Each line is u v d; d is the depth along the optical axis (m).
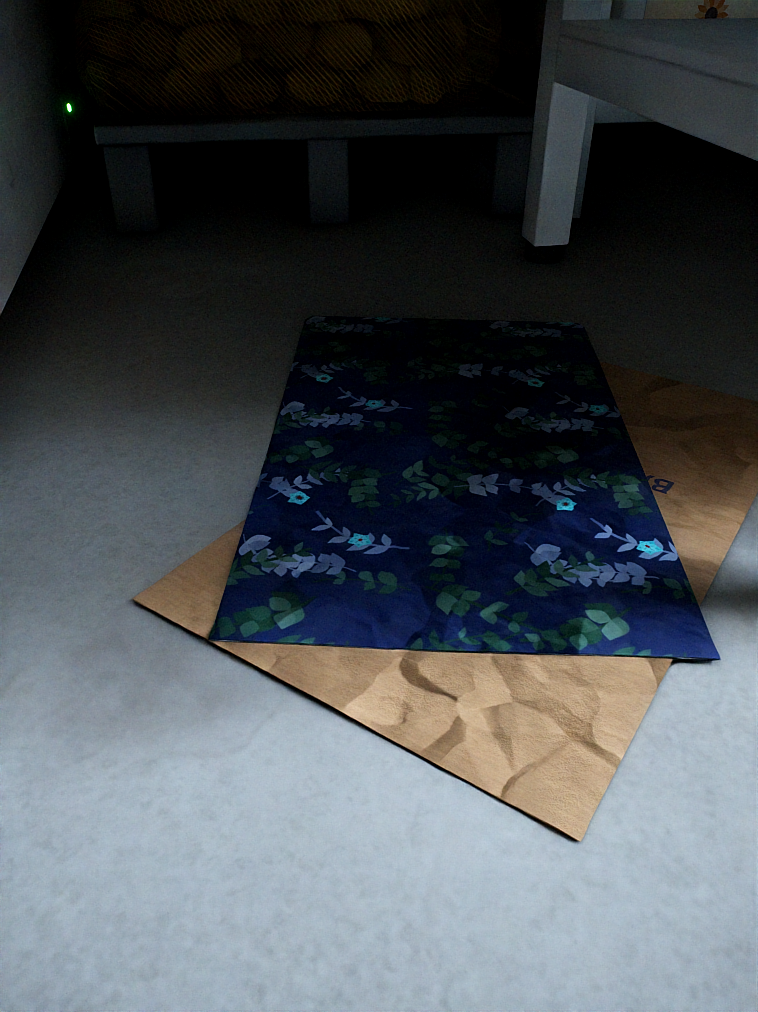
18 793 0.347
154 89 0.961
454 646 0.418
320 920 0.304
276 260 0.906
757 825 0.338
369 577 0.461
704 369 0.691
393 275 0.870
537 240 0.886
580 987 0.286
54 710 0.384
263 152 1.339
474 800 0.347
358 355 0.700
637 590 0.452
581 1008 0.280
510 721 0.380
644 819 0.340
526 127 0.985
